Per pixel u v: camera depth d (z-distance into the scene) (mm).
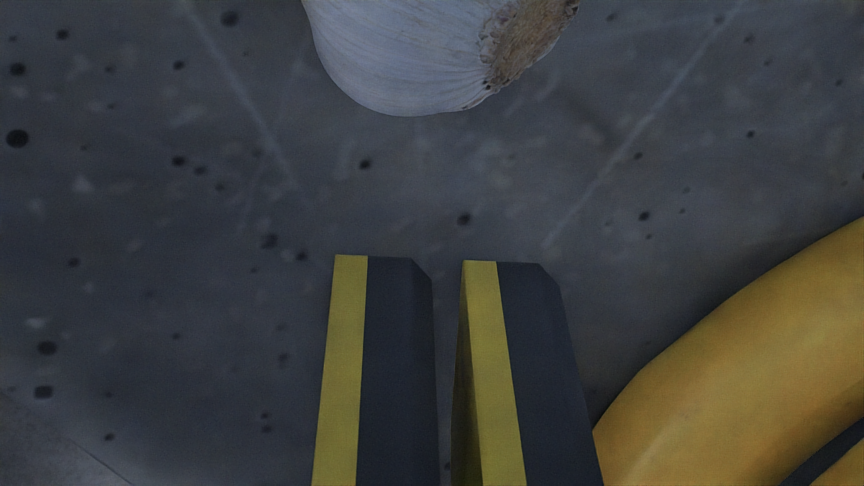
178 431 333
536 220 332
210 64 287
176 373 324
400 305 142
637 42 315
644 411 345
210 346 323
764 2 320
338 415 122
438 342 342
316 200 311
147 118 289
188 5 279
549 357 133
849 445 408
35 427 1350
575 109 319
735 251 356
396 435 120
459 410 148
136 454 333
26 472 1374
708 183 342
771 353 336
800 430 341
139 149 292
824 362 337
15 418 1337
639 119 326
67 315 307
